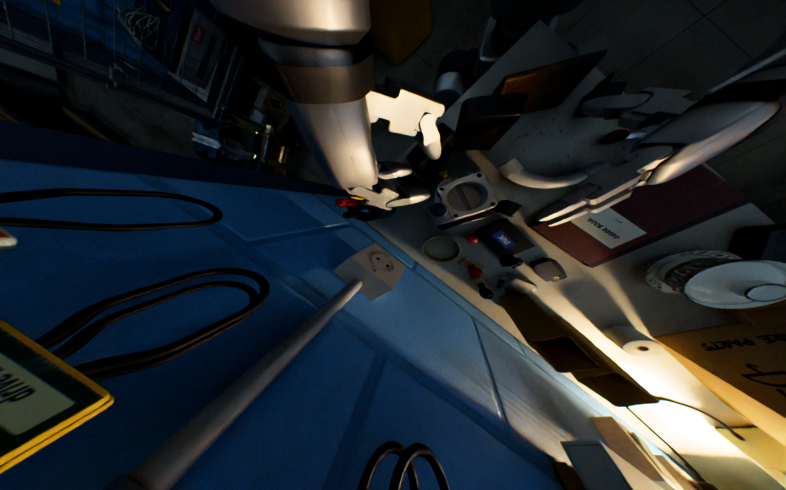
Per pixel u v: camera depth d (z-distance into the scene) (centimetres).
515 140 26.0
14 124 11.8
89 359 6.6
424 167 23.3
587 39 72.8
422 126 10.7
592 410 34.7
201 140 80.2
